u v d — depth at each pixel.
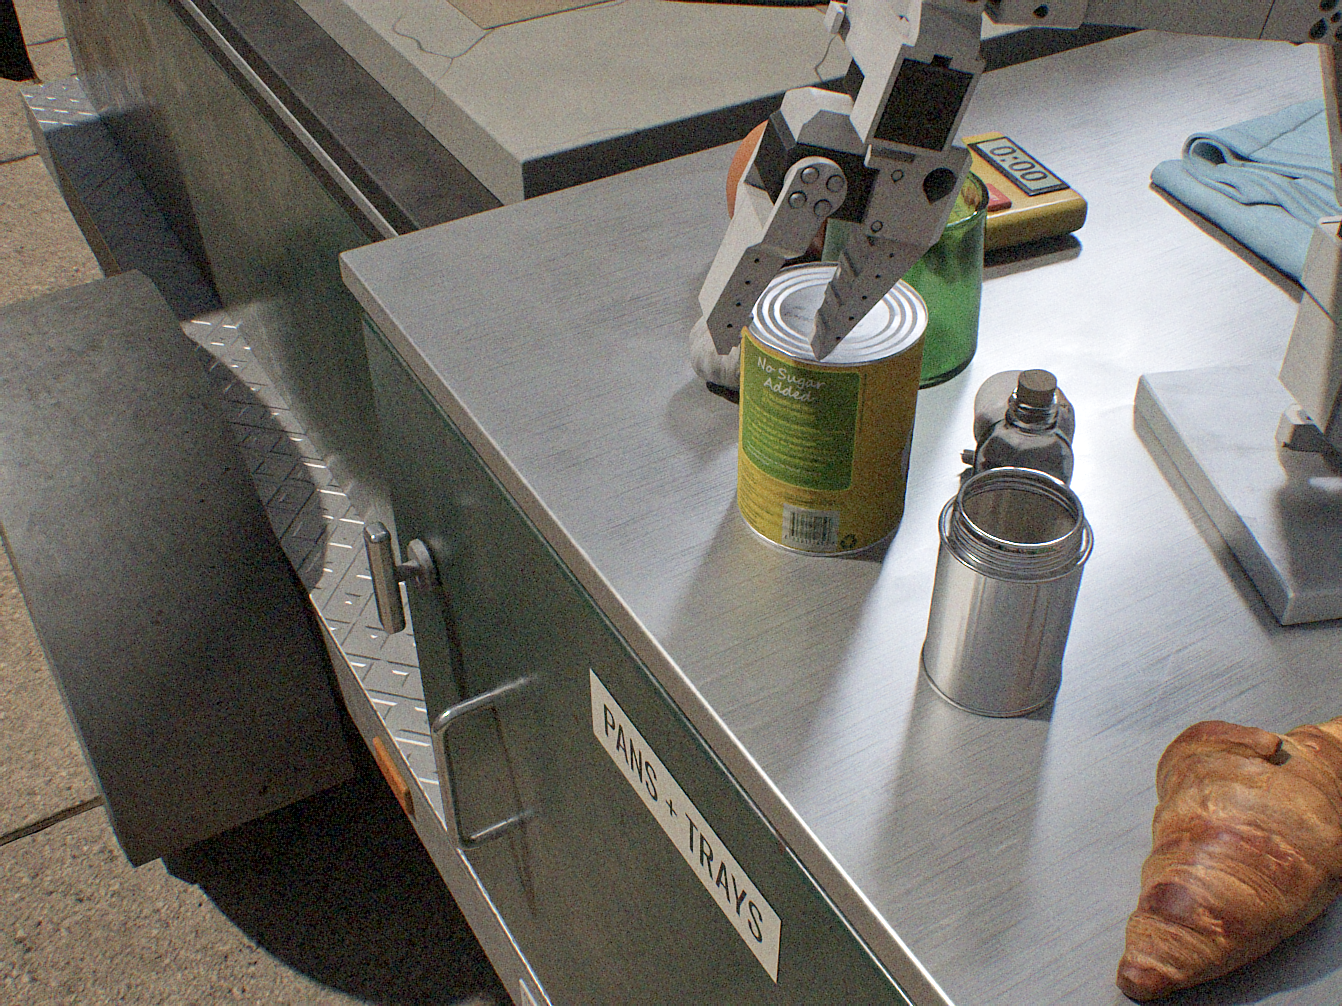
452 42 1.080
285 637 1.347
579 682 0.721
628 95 1.010
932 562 0.650
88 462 1.325
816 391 0.598
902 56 0.478
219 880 1.730
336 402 1.362
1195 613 0.624
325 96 1.127
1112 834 0.538
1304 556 0.624
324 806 1.812
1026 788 0.555
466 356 0.772
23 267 2.779
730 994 0.680
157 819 1.328
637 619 0.625
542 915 0.963
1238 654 0.606
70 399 1.356
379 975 1.634
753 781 0.568
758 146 0.548
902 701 0.588
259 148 1.295
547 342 0.781
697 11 1.120
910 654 0.608
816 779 0.559
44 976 1.633
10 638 2.034
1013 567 0.537
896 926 0.510
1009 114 0.980
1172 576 0.642
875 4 0.500
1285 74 1.028
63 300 1.499
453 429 0.770
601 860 0.794
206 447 1.353
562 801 0.823
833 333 0.574
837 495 0.631
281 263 1.371
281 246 1.347
